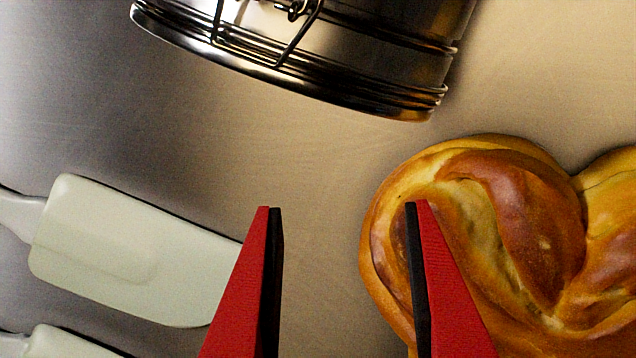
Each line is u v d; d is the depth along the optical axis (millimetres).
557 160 387
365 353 420
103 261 421
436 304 158
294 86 286
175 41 293
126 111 414
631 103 378
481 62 384
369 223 395
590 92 379
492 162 354
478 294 360
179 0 294
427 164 370
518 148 371
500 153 359
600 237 349
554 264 349
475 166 356
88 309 438
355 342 420
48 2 409
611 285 344
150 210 416
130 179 421
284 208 412
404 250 366
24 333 446
